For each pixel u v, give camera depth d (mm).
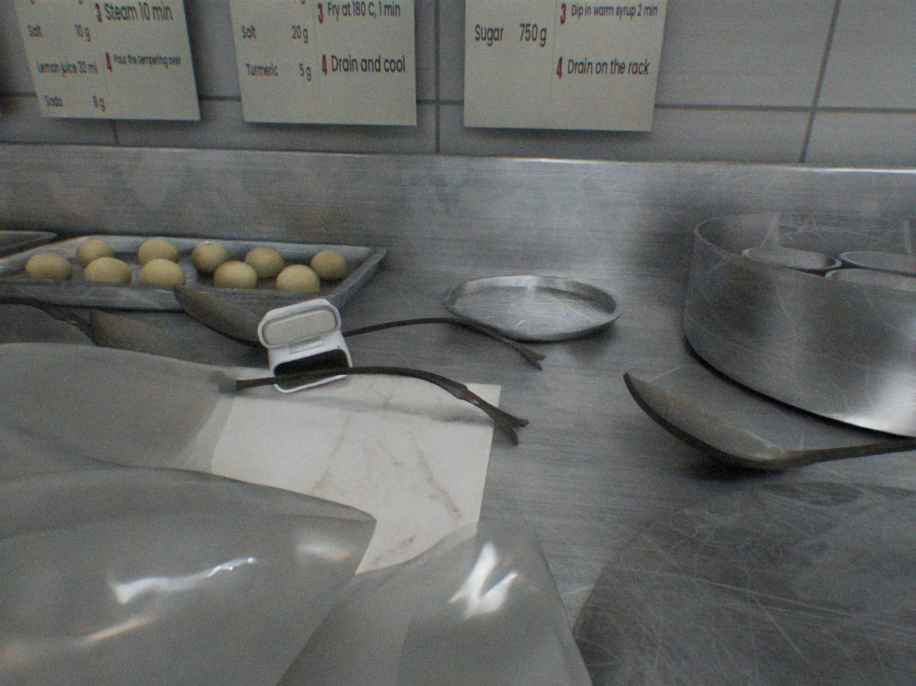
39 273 428
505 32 443
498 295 441
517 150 490
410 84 465
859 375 257
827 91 445
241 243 512
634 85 445
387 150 503
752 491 191
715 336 315
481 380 312
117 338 289
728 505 183
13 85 522
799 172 449
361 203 501
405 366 327
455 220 497
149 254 472
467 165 478
